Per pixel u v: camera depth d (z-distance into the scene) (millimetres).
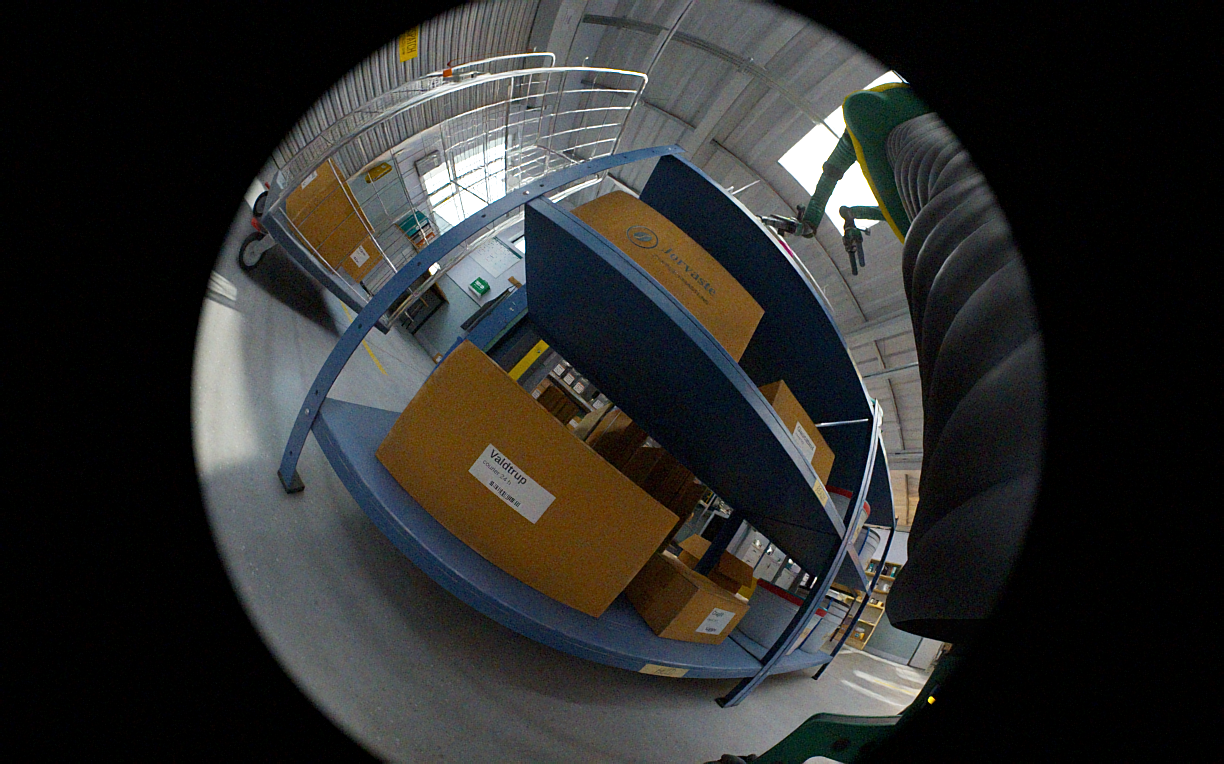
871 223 1210
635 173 2592
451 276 2973
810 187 1537
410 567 234
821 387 622
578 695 195
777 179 1618
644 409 643
